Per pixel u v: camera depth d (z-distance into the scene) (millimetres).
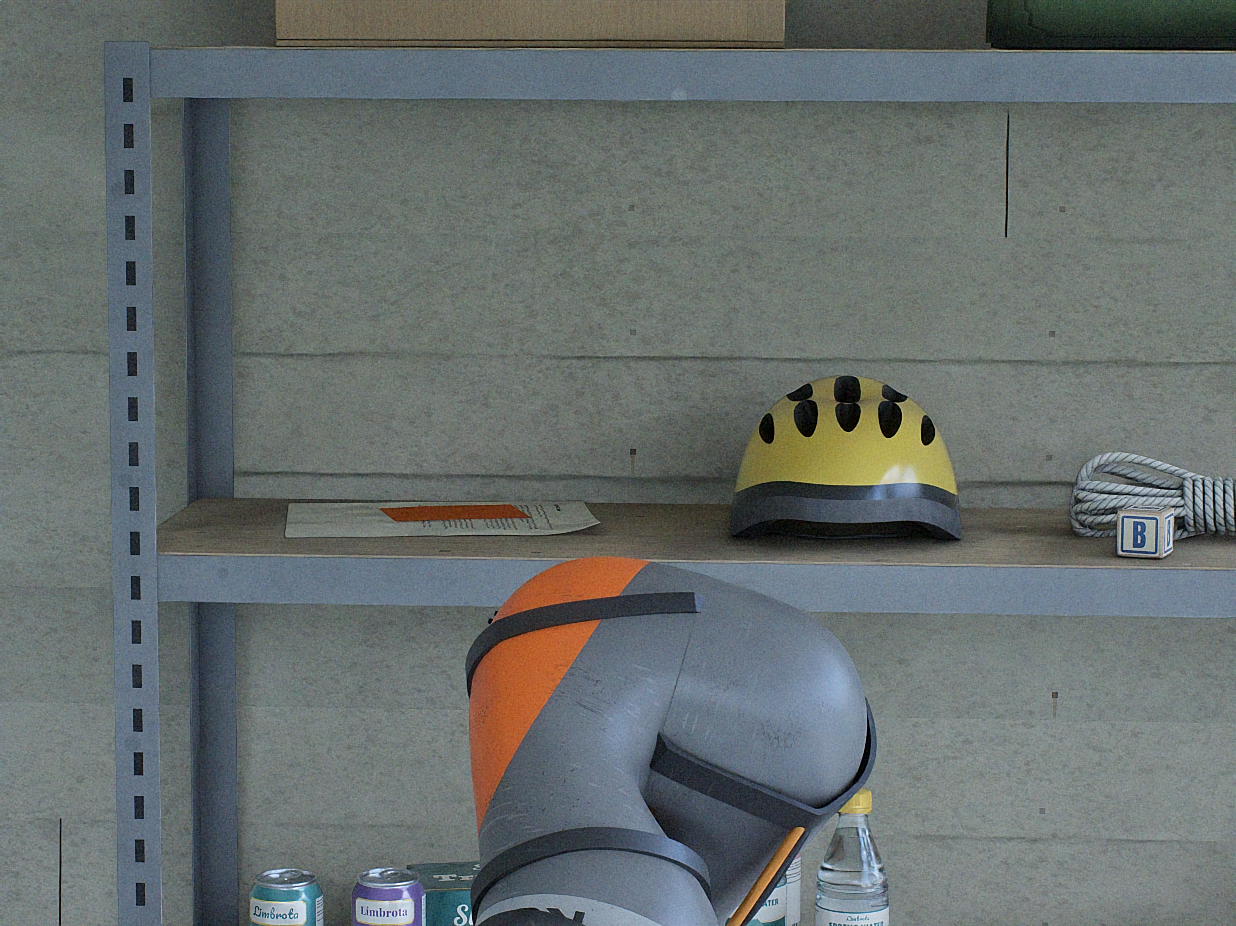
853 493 2553
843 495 2553
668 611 1703
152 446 2554
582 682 1681
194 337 2891
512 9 2499
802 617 1738
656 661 1689
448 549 2592
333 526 2719
